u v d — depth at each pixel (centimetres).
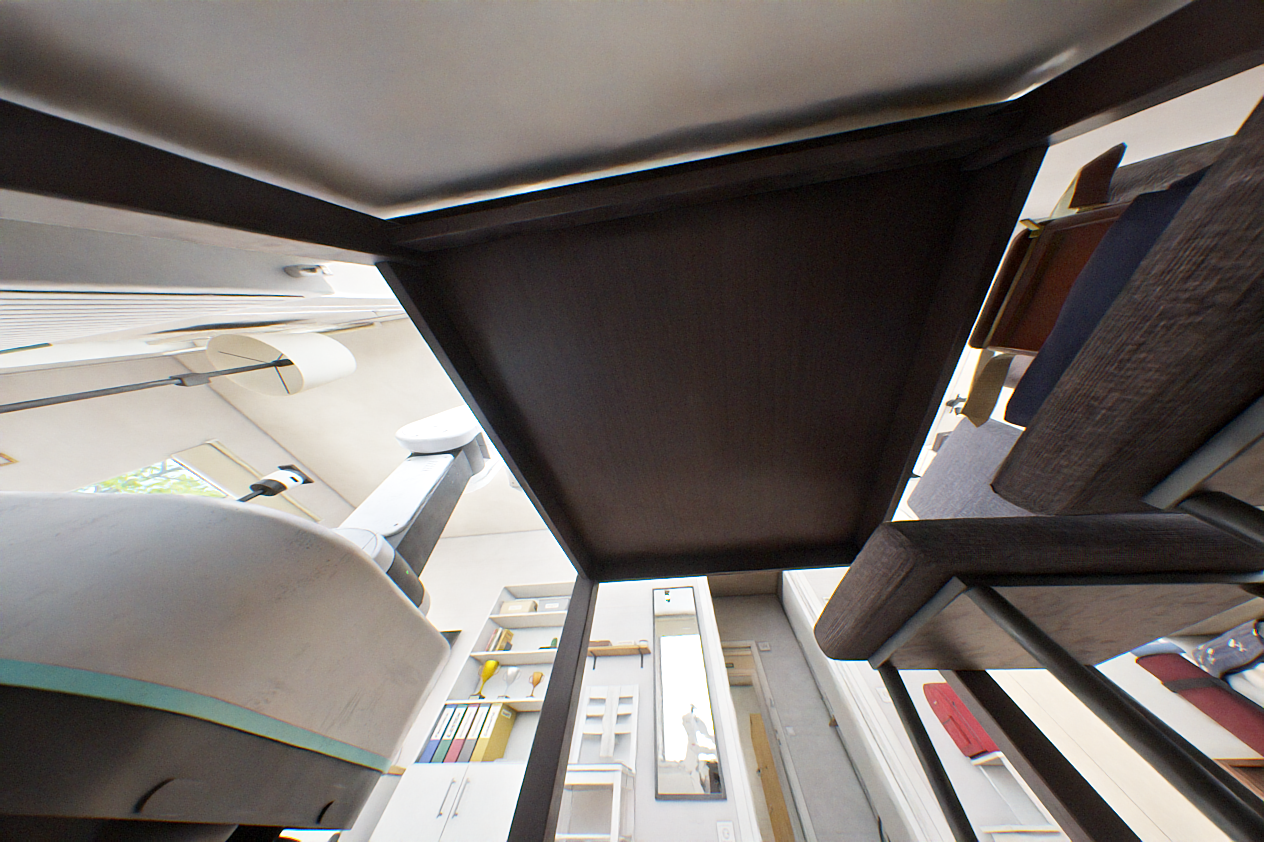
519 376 54.5
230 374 112.6
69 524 21.5
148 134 22.1
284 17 15.8
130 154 18.8
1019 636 28.9
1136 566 34.4
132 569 19.9
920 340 49.7
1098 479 26.9
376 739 31.9
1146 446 24.3
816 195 39.0
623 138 32.0
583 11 17.9
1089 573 34.8
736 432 61.6
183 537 22.4
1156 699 107.2
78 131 17.1
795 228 41.1
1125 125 50.9
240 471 300.1
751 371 53.6
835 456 65.2
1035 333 38.9
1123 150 34.7
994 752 156.8
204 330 138.8
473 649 252.1
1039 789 42.7
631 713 212.8
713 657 244.5
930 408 50.8
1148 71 23.0
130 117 20.5
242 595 22.2
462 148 29.6
